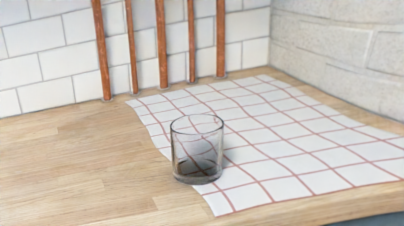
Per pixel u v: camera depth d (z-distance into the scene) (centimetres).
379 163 58.9
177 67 105.3
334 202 53.9
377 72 71.2
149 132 83.9
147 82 107.0
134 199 63.9
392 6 67.4
